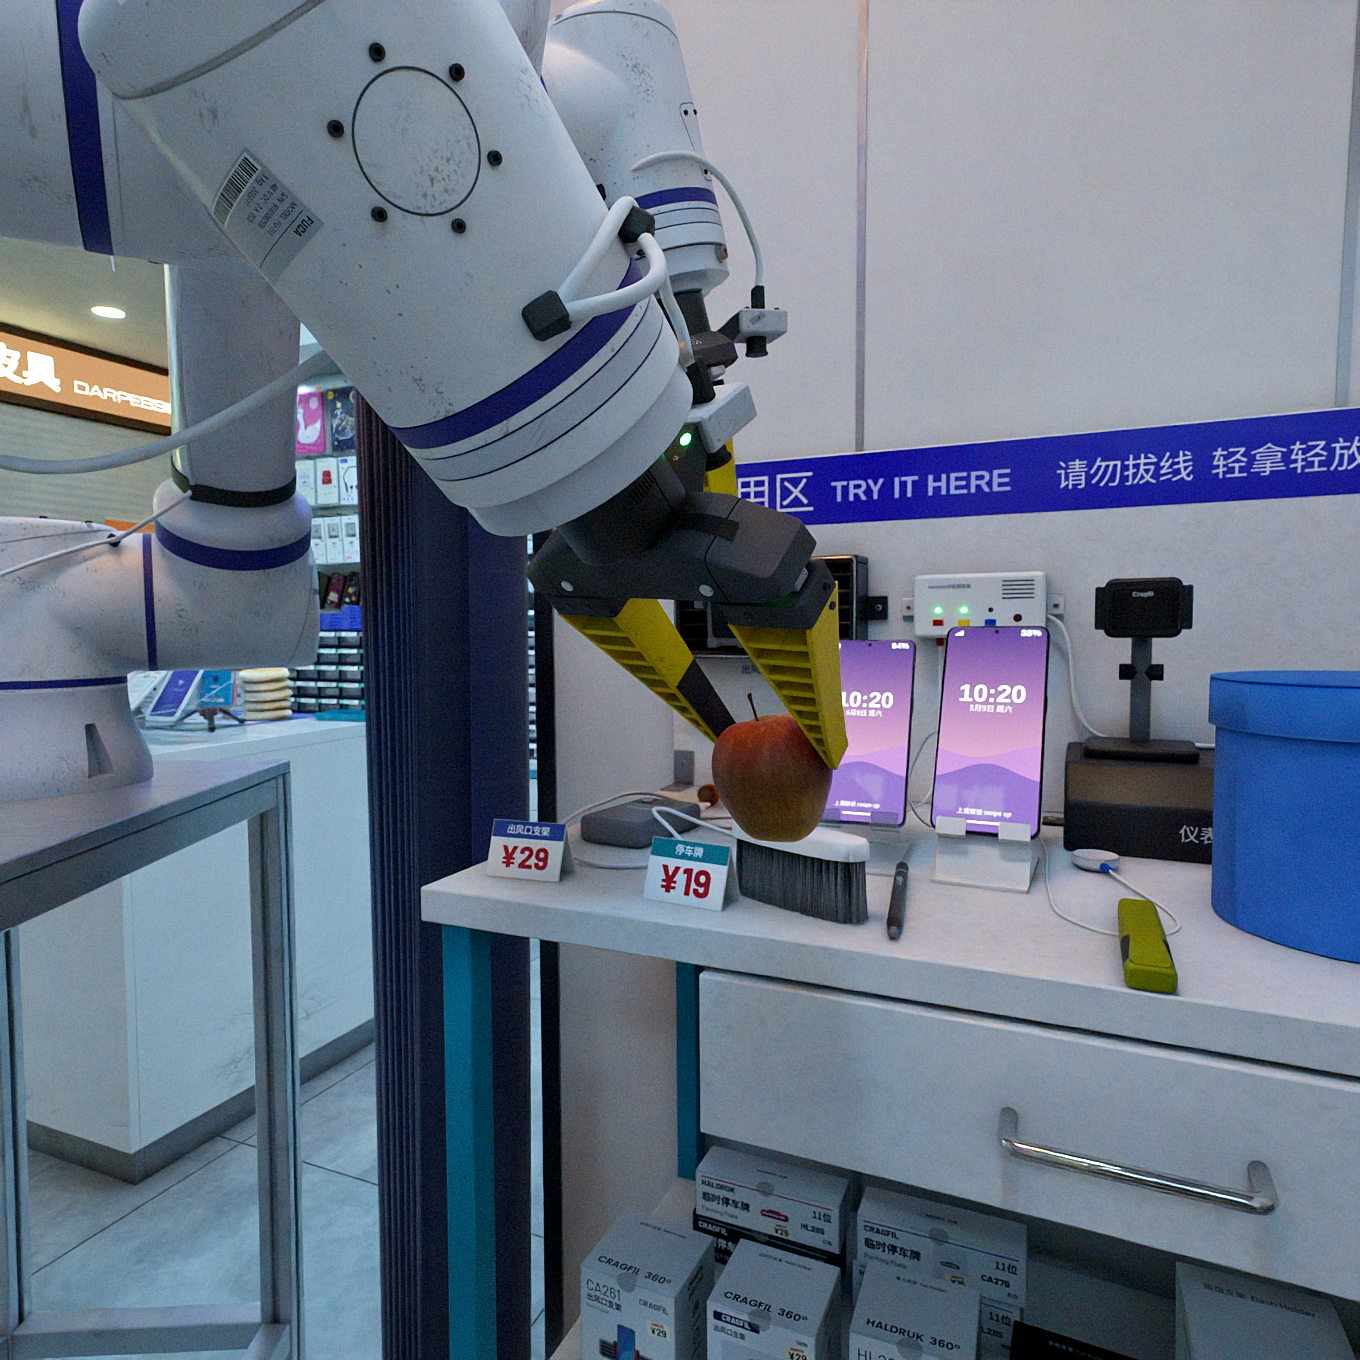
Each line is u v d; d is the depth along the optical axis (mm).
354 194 227
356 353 262
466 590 1052
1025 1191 473
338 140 219
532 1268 1449
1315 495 763
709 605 901
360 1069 2095
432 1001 1033
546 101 255
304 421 3828
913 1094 494
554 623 1101
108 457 326
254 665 1067
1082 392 848
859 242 922
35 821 804
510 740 1027
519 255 247
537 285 253
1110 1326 817
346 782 2102
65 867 738
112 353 8150
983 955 496
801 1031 518
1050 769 860
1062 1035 462
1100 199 833
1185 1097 439
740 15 961
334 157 221
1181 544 804
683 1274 713
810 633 334
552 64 557
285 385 331
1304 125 769
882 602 911
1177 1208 444
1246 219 789
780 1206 862
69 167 292
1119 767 720
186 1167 1733
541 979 1140
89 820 805
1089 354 844
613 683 1072
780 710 967
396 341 254
